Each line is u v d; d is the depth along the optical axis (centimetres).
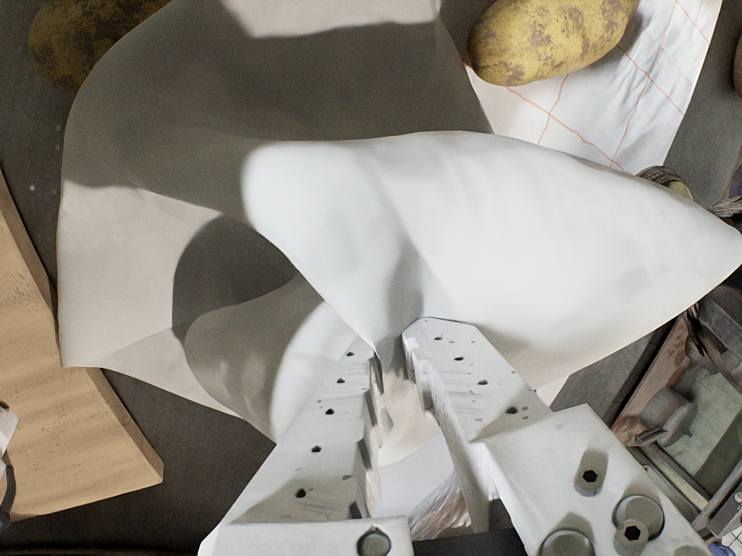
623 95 20.6
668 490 177.8
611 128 21.2
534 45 14.7
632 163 22.7
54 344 15.1
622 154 22.2
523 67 15.3
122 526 21.9
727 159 25.9
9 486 13.9
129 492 21.0
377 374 10.1
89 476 18.1
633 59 19.8
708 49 21.3
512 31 14.4
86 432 17.1
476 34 15.0
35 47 10.0
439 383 8.8
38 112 12.7
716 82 22.6
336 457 7.1
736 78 22.2
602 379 30.5
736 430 156.6
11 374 14.8
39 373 15.3
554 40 14.6
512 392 7.7
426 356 9.3
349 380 9.1
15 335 14.3
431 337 10.0
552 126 20.0
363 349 10.1
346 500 6.2
